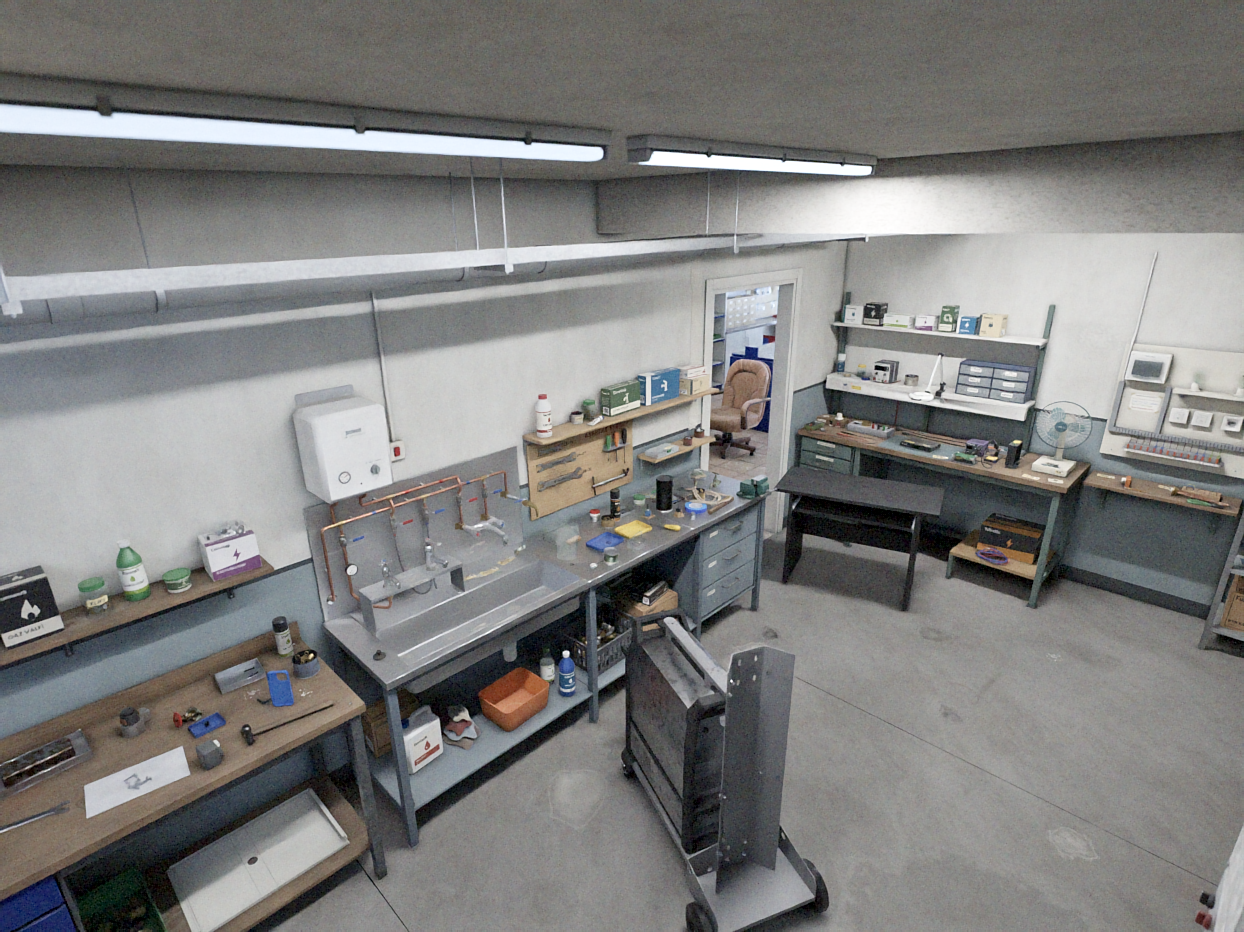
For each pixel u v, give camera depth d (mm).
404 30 685
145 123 939
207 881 2655
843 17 674
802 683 3947
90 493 2307
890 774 3296
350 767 3314
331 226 2653
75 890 2569
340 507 2947
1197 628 4375
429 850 2953
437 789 3008
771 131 1596
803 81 998
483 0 597
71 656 2380
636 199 3362
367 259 1801
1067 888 2725
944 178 2365
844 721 3646
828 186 2662
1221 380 4073
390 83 945
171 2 584
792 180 2761
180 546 2543
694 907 2494
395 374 2991
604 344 3848
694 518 3960
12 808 2114
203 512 2572
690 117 1338
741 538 4344
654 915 2656
